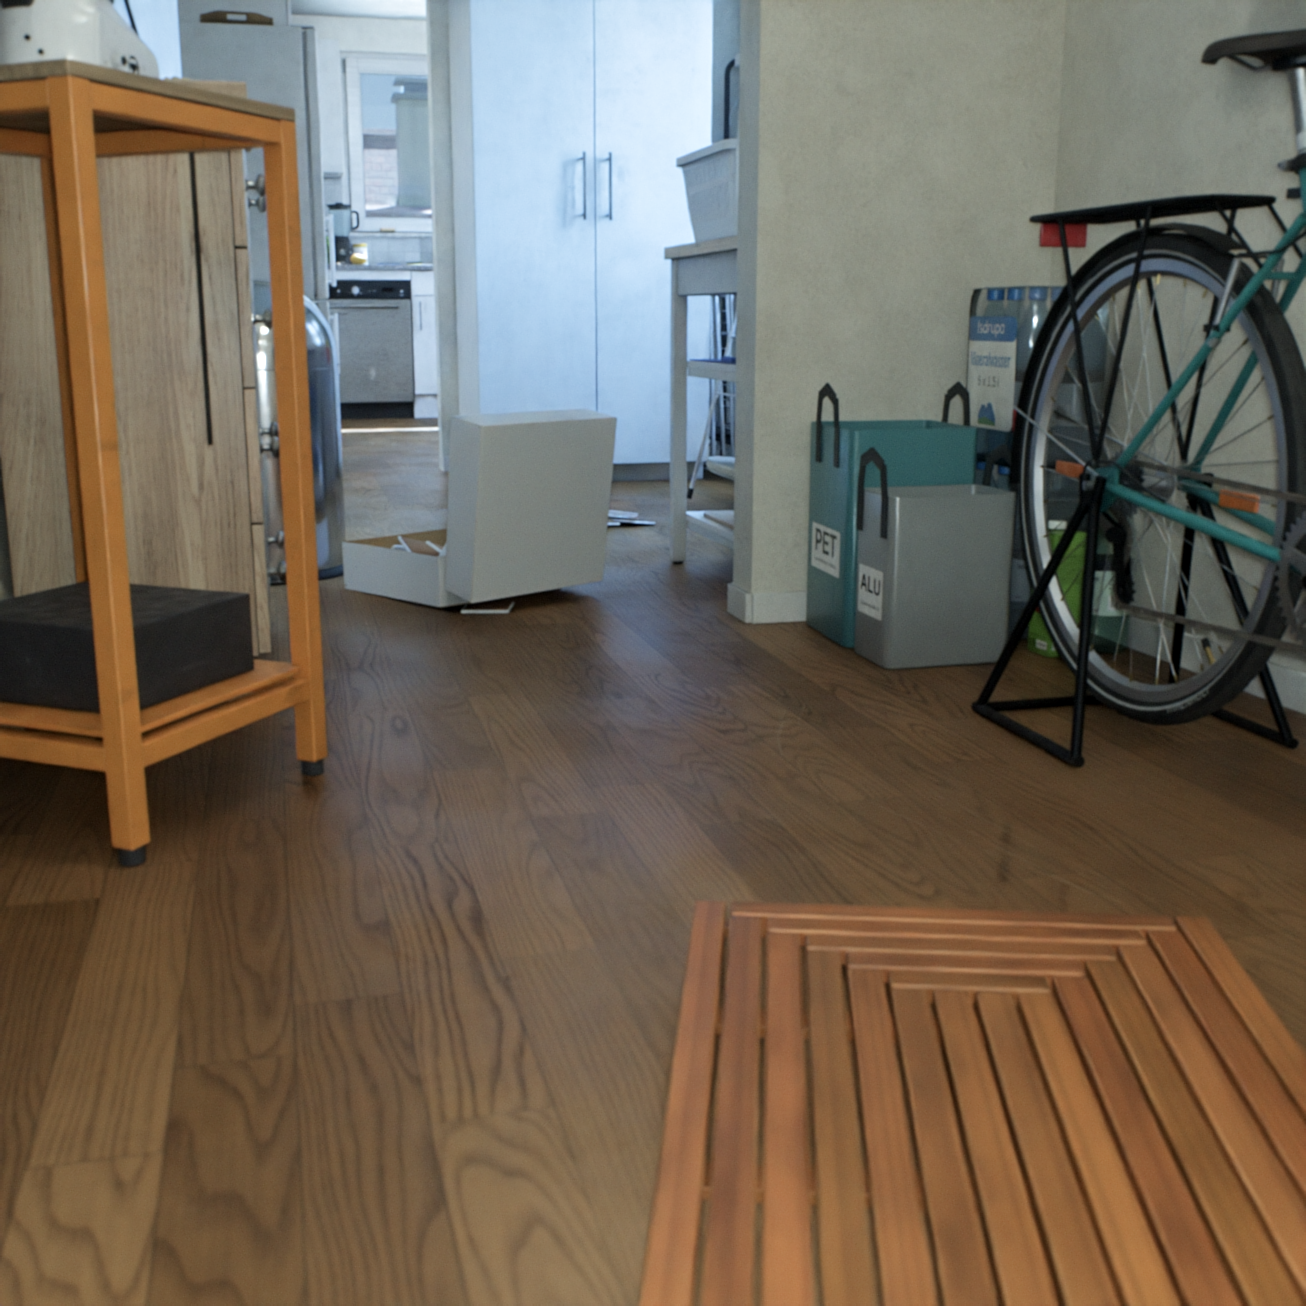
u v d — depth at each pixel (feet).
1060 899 4.942
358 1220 3.178
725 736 6.878
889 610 8.099
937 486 8.522
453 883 5.084
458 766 6.416
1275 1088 3.550
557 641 8.906
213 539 7.054
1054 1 9.059
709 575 11.201
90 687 5.401
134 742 5.158
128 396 6.815
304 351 5.917
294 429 5.923
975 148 9.137
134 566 6.988
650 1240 2.968
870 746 6.717
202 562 7.065
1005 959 4.273
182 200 6.690
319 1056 3.888
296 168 5.763
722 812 5.818
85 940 4.612
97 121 5.691
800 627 9.311
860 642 8.474
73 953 4.517
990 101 9.095
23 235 6.554
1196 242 6.195
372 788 6.114
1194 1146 3.301
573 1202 3.244
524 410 17.059
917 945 4.370
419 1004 4.185
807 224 8.969
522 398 17.022
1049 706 7.363
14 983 4.311
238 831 5.599
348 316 28.039
